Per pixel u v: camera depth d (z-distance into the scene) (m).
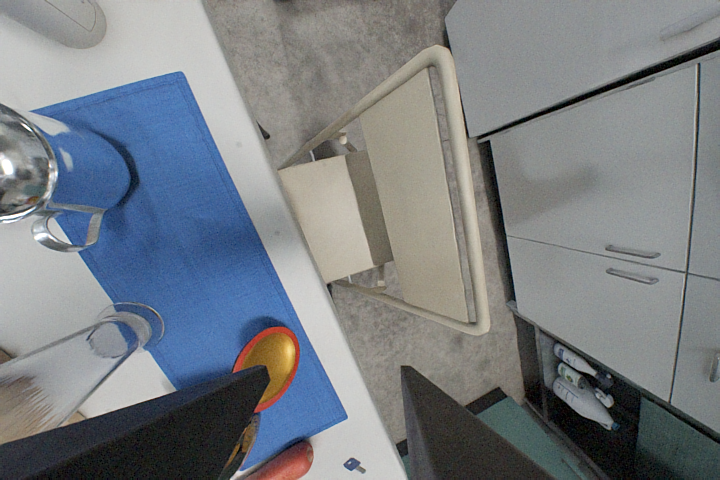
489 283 1.282
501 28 0.700
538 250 0.957
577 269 0.813
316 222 0.553
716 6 0.310
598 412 1.092
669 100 0.460
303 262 0.265
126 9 0.187
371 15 0.881
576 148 0.676
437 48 0.236
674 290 0.562
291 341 0.269
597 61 0.511
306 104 0.886
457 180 0.272
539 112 0.814
